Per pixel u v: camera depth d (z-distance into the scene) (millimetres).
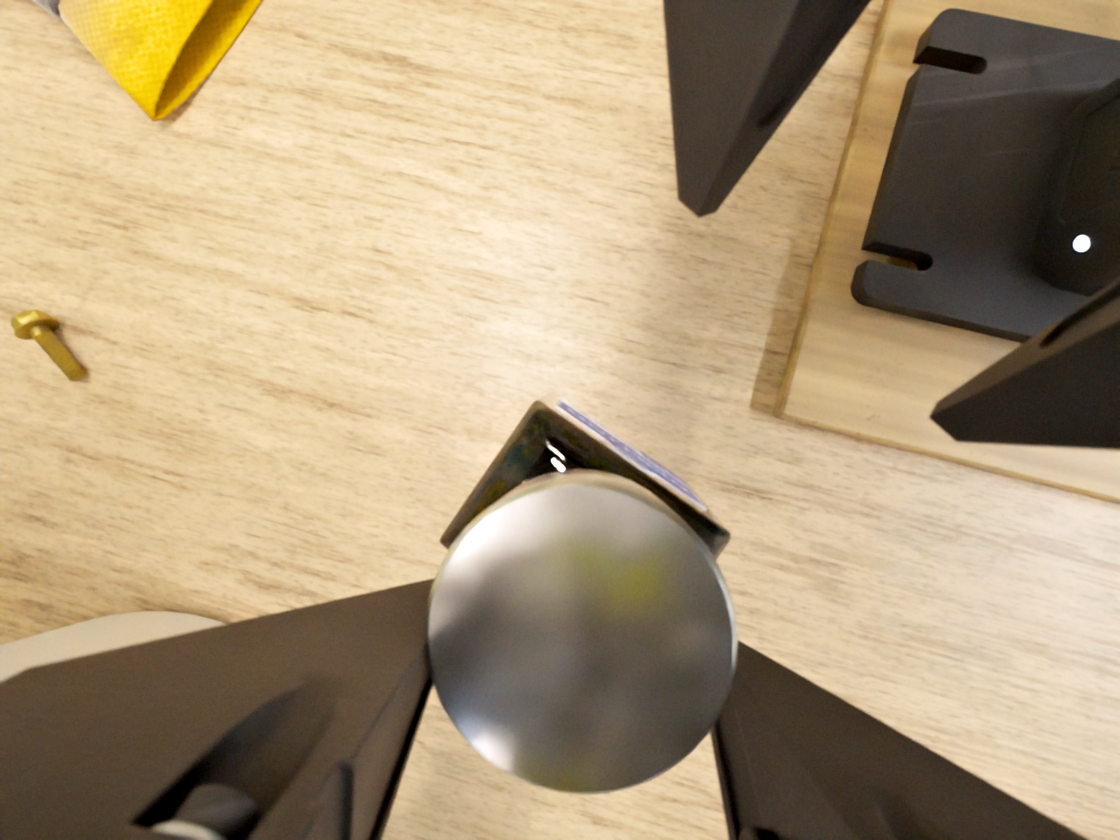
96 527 259
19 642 199
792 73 56
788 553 235
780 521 235
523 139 245
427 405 247
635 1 241
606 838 240
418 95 248
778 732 60
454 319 246
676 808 237
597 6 242
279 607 252
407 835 246
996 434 54
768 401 236
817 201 235
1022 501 228
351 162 251
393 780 64
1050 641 226
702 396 238
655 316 240
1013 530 228
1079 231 189
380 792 55
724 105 56
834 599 233
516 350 244
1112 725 224
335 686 51
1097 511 225
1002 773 227
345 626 65
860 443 233
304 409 251
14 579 262
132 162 259
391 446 248
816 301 224
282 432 252
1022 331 209
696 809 237
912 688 230
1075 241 190
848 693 232
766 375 236
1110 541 225
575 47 243
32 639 202
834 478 233
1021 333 209
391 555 248
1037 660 227
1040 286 208
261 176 254
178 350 256
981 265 210
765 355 236
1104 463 216
